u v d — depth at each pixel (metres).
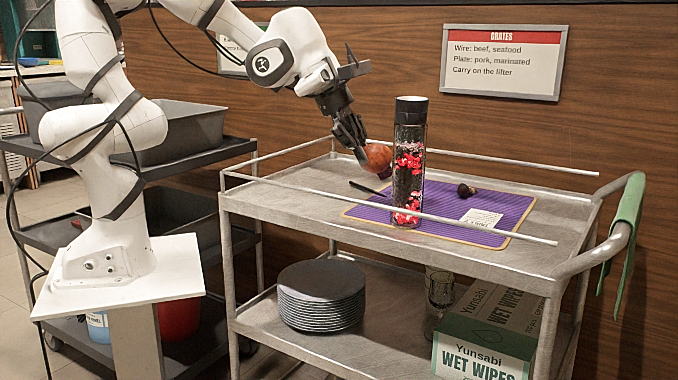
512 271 0.858
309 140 1.827
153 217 2.007
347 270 1.389
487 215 1.123
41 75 4.014
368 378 1.101
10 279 2.600
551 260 0.924
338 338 1.254
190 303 1.804
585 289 1.275
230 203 1.192
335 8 1.631
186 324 1.823
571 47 1.295
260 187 1.314
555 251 0.960
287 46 1.045
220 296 2.102
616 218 0.850
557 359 1.181
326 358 1.156
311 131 1.812
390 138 1.647
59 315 1.033
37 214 3.460
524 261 0.919
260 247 1.880
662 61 1.200
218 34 1.914
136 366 1.250
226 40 1.906
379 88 1.621
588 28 1.264
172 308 1.768
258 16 1.805
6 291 2.486
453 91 1.480
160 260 1.256
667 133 1.232
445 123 1.532
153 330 1.235
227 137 1.828
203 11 1.088
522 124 1.411
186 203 1.940
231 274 1.275
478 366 1.060
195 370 1.701
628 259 0.840
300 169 1.468
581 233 1.041
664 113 1.225
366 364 1.160
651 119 1.242
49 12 4.259
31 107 1.688
